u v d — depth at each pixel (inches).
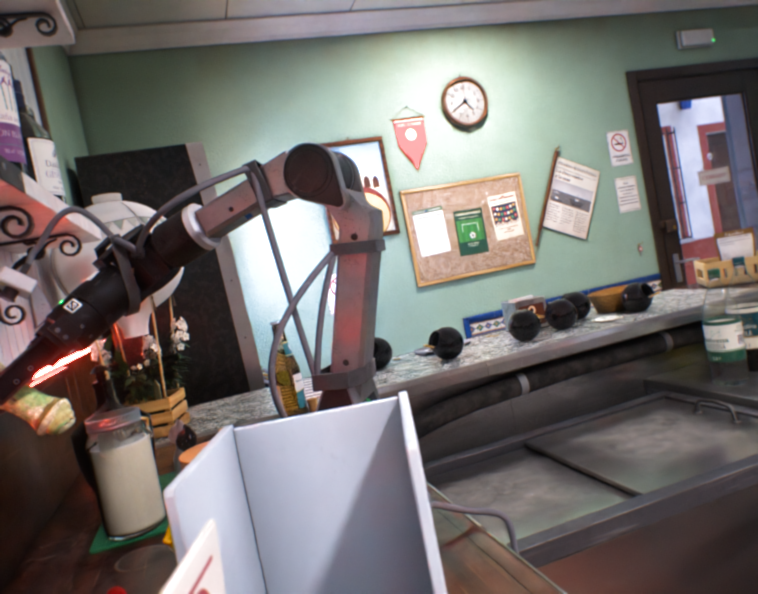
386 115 122.33
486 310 128.69
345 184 26.84
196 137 111.51
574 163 134.79
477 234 127.67
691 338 73.05
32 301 26.02
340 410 16.04
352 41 120.32
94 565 31.09
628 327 68.82
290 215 116.54
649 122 141.20
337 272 26.41
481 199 128.02
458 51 127.07
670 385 69.60
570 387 70.99
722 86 147.64
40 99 69.58
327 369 27.60
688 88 144.60
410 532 16.23
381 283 121.86
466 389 67.07
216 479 14.07
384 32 122.29
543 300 77.79
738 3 148.62
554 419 70.34
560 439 61.22
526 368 69.29
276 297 115.68
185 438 38.04
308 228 117.55
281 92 116.14
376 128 121.70
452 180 126.53
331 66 119.04
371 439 16.08
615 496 47.93
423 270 124.09
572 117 135.17
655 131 141.68
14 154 31.92
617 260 138.50
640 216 140.43
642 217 140.59
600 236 137.18
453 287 126.48
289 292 25.98
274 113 115.73
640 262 140.36
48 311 26.35
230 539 14.24
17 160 32.05
